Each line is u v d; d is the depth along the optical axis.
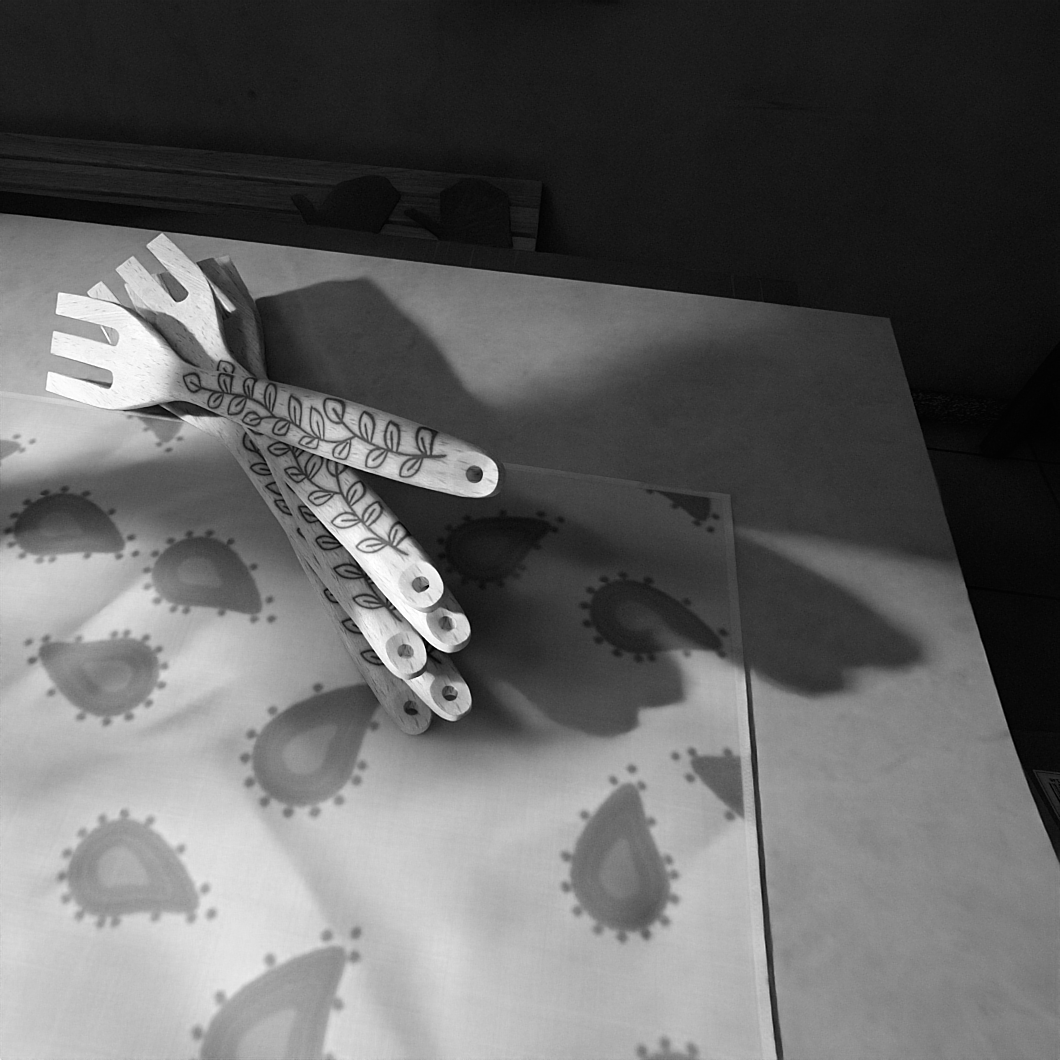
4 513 0.411
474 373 0.479
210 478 0.426
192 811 0.321
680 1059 0.272
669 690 0.355
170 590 0.384
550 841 0.315
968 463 1.654
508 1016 0.279
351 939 0.294
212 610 0.377
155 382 0.406
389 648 0.313
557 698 0.352
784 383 0.476
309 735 0.340
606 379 0.477
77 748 0.336
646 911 0.300
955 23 1.211
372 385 0.472
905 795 0.328
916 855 0.314
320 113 1.451
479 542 0.402
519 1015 0.280
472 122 1.421
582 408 0.462
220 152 1.497
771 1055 0.274
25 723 0.343
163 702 0.349
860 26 1.224
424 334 0.500
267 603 0.379
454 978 0.286
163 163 1.472
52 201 0.592
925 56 1.242
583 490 0.423
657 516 0.413
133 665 0.360
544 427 0.453
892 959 0.293
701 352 0.492
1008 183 1.360
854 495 0.425
